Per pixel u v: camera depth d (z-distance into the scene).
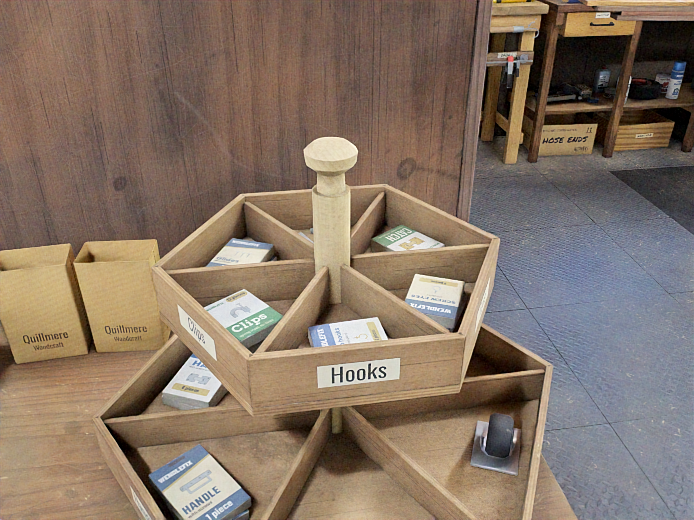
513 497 0.579
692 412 1.950
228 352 0.451
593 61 3.910
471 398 0.671
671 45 3.940
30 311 0.754
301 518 0.560
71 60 0.723
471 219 3.066
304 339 0.519
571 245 2.846
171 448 0.629
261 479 0.597
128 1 0.702
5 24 0.694
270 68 0.764
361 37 0.763
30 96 0.736
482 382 0.661
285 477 0.551
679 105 3.698
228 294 0.555
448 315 0.511
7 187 0.786
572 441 1.849
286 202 0.663
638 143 3.843
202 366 0.703
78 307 0.774
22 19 0.694
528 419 0.663
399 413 0.665
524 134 3.909
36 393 0.742
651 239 2.893
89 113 0.756
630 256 2.762
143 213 0.833
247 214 0.654
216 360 0.476
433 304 0.524
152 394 0.684
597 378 2.084
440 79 0.806
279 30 0.743
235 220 0.643
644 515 1.633
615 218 3.073
